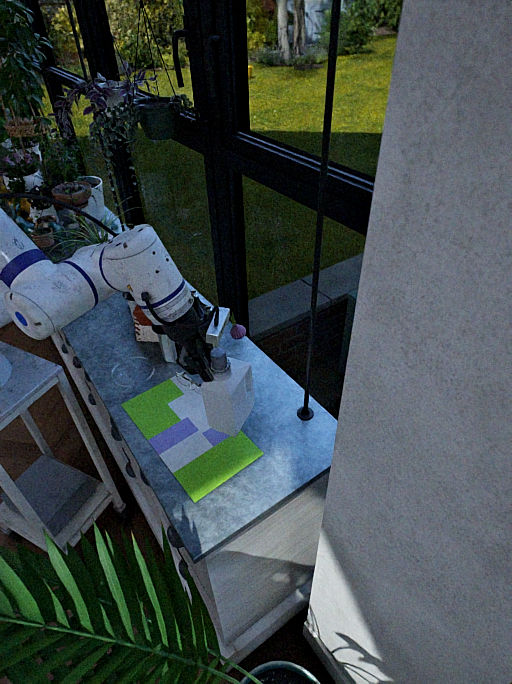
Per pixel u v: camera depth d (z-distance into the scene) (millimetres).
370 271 549
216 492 998
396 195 469
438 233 444
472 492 553
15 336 2863
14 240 745
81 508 1683
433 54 377
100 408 1937
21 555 721
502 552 551
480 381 474
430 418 564
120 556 774
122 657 632
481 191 390
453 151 397
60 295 747
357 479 790
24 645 724
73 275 771
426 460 604
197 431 1131
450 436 546
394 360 577
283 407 1190
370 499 779
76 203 1866
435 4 360
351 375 675
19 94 1819
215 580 1046
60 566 634
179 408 1193
